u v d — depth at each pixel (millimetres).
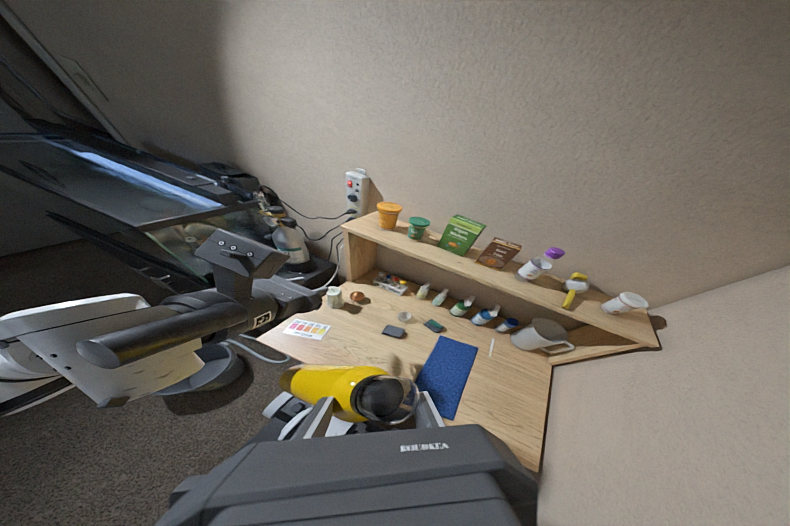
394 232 593
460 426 97
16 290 1169
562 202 458
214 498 61
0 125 1052
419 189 562
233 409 991
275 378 1119
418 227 530
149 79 611
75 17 547
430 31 337
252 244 222
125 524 713
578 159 392
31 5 567
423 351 679
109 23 525
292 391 226
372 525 57
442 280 837
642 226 437
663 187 378
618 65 296
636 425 424
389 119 458
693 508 298
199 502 60
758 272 424
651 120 323
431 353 672
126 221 489
